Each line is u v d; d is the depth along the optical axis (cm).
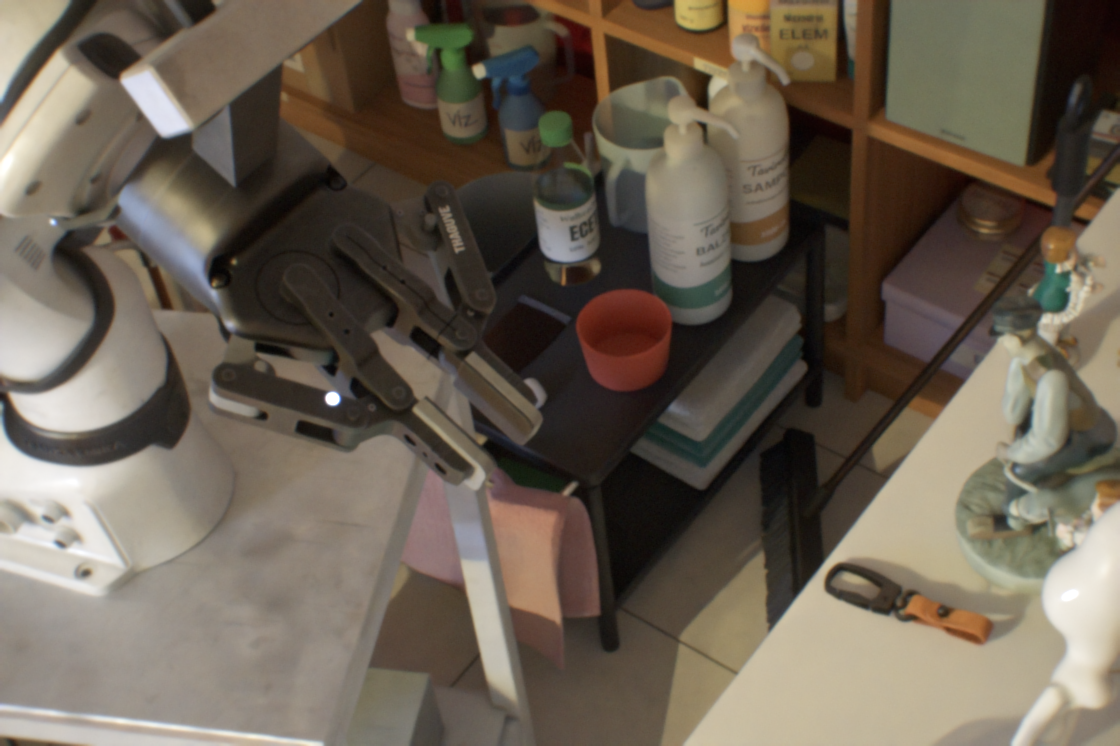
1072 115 141.4
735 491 224.4
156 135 70.2
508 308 206.4
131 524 135.0
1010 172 190.9
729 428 214.2
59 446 129.6
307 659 131.4
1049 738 105.9
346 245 71.2
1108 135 187.3
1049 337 126.3
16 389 124.4
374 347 70.1
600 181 218.4
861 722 111.5
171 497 136.2
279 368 150.7
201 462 138.2
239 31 61.2
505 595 178.2
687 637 210.9
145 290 256.8
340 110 263.7
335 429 70.0
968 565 118.5
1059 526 109.6
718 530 220.7
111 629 134.6
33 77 68.8
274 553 138.0
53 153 65.6
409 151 257.4
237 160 68.0
